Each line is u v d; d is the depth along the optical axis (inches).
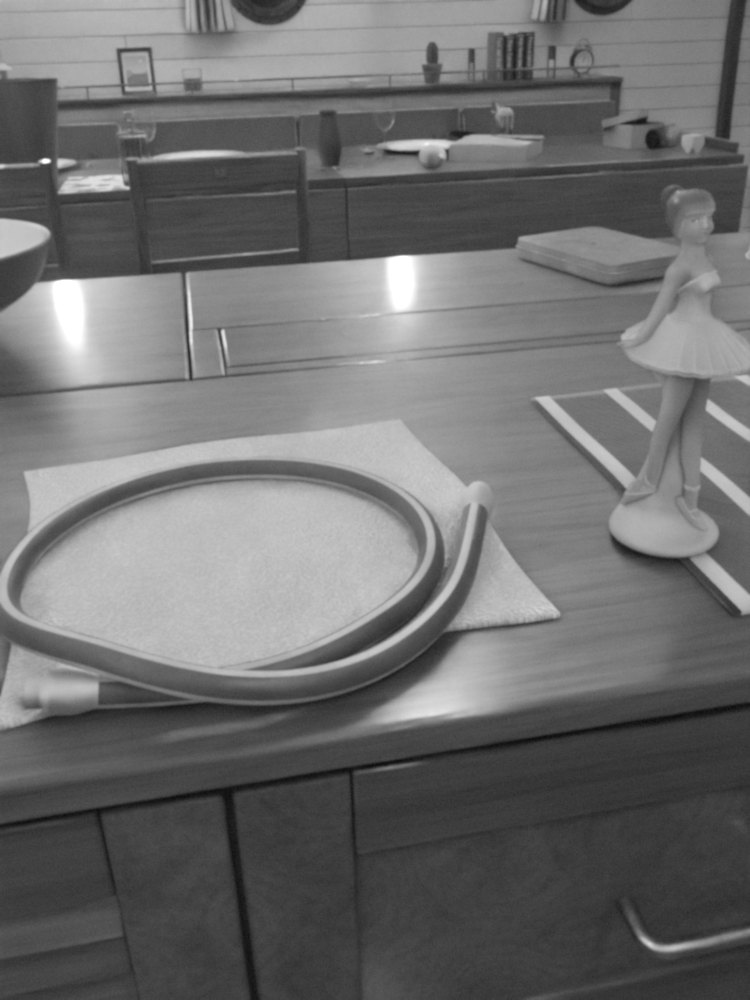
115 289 44.71
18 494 25.16
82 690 16.45
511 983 21.12
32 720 16.82
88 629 19.23
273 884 17.87
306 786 16.94
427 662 18.11
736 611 19.15
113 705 16.67
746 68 174.52
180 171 86.68
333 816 17.39
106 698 16.57
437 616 18.31
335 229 114.33
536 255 46.82
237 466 24.98
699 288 18.82
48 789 15.58
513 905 19.94
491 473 25.55
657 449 20.83
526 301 40.93
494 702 17.00
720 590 19.86
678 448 21.02
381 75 152.76
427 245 117.47
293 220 112.86
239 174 88.34
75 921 17.58
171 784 16.05
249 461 25.04
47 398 31.68
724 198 122.53
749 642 18.41
